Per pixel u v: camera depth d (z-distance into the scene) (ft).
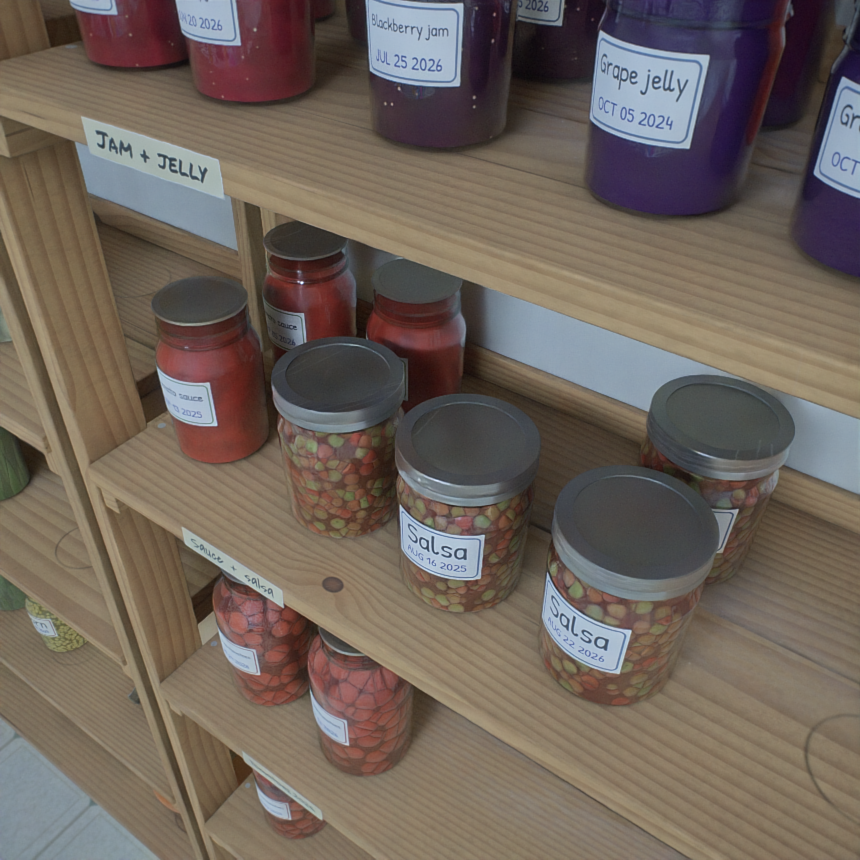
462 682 1.703
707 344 0.944
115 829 4.885
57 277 1.911
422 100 1.222
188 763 3.174
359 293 2.693
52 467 2.389
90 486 2.278
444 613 1.837
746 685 1.707
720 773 1.560
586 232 1.087
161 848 4.330
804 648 1.780
